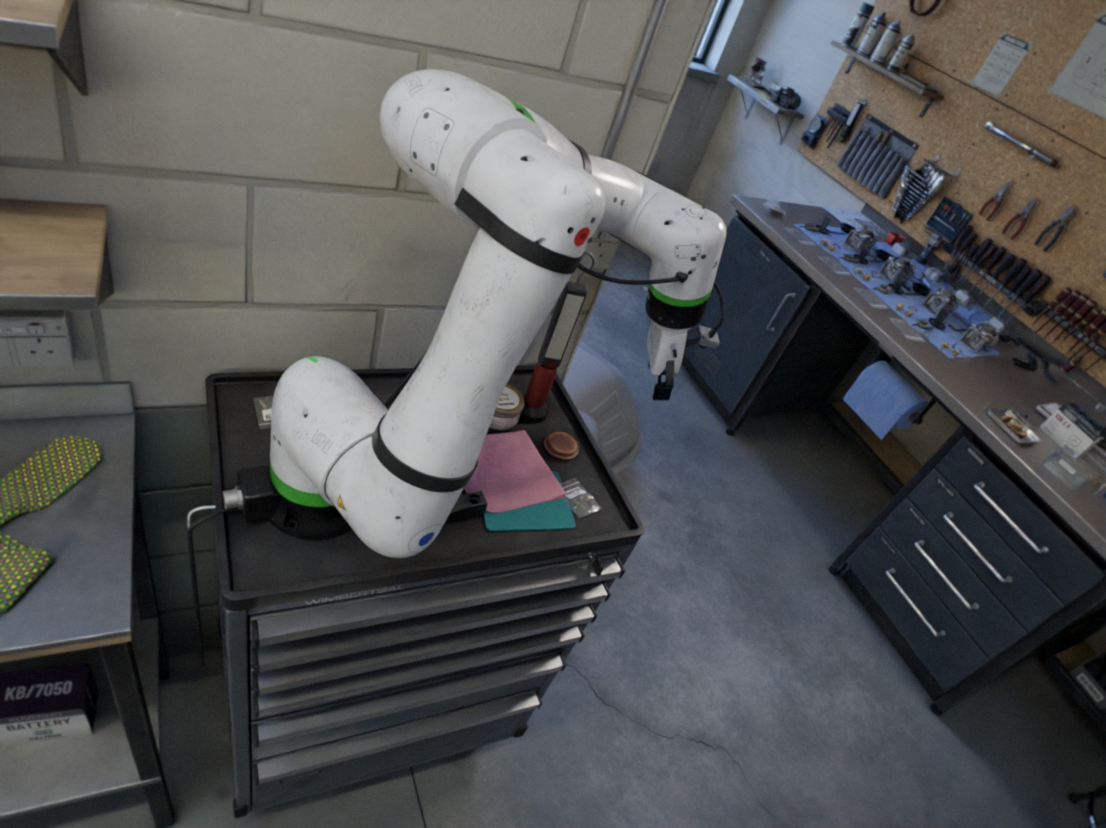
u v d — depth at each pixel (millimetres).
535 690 1531
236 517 979
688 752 1974
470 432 748
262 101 915
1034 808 2164
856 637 2498
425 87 687
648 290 1114
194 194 967
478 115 656
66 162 877
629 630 2232
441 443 740
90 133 862
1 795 1191
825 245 2871
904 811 2028
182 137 908
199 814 1512
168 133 898
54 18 609
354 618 972
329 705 1200
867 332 2505
